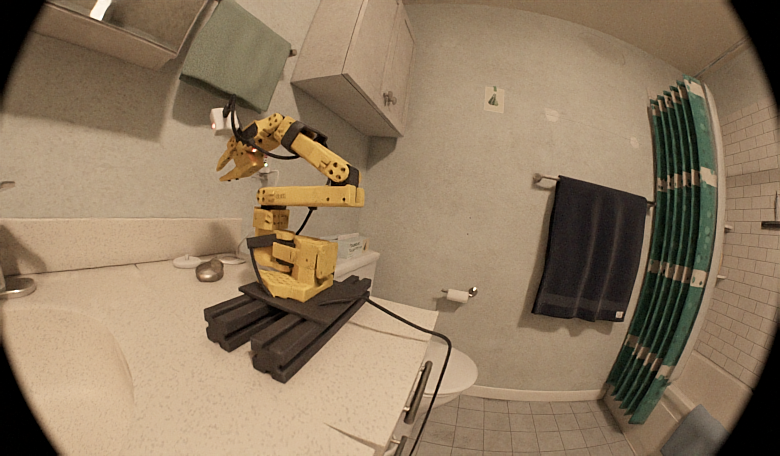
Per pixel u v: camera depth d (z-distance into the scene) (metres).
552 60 0.984
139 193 0.297
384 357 0.261
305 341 0.214
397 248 1.277
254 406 0.137
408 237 1.259
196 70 0.298
